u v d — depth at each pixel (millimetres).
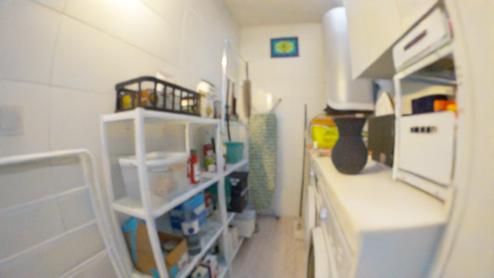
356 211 303
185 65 1028
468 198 173
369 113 1400
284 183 2128
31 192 248
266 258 1342
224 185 1211
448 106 302
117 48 529
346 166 568
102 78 488
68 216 355
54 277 253
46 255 252
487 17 107
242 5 1578
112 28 482
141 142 461
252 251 1438
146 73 715
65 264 304
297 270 1181
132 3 541
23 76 214
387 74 1005
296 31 1945
